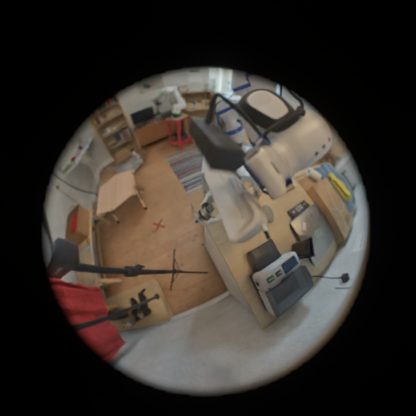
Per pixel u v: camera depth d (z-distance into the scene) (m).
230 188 0.213
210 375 0.192
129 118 1.401
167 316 0.956
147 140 1.856
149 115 1.492
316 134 0.083
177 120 1.383
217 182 0.235
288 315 0.321
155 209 1.512
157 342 0.543
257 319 0.346
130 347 0.494
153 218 1.466
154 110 1.522
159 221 1.449
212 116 0.096
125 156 1.973
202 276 1.222
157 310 0.974
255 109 0.104
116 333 0.414
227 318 0.591
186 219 1.454
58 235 0.661
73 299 0.278
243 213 0.189
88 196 1.436
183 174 1.727
